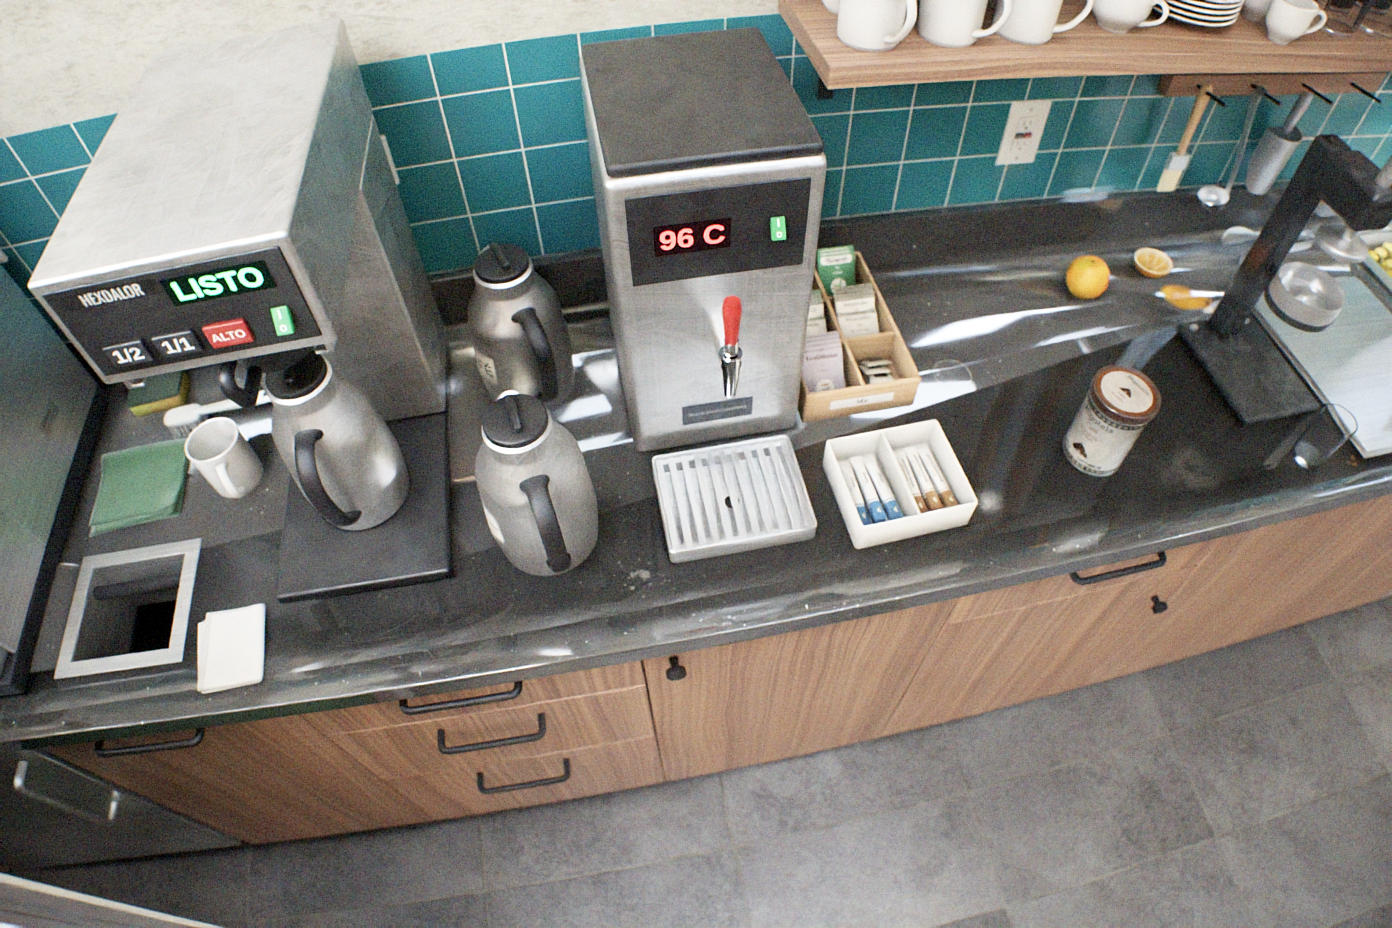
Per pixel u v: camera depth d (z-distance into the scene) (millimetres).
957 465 1101
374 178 944
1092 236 1466
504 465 912
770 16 1046
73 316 631
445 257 1263
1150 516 1110
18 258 1076
